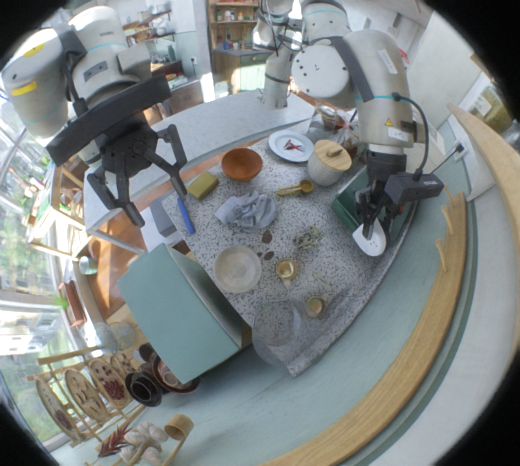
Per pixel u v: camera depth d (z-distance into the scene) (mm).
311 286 398
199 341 328
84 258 1118
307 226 446
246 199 434
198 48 808
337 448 61
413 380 74
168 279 369
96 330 899
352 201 368
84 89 71
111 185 544
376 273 382
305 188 475
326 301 386
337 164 390
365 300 332
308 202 469
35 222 548
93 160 404
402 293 241
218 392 410
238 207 456
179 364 307
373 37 60
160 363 430
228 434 186
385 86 104
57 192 719
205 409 328
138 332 686
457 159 221
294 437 122
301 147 532
